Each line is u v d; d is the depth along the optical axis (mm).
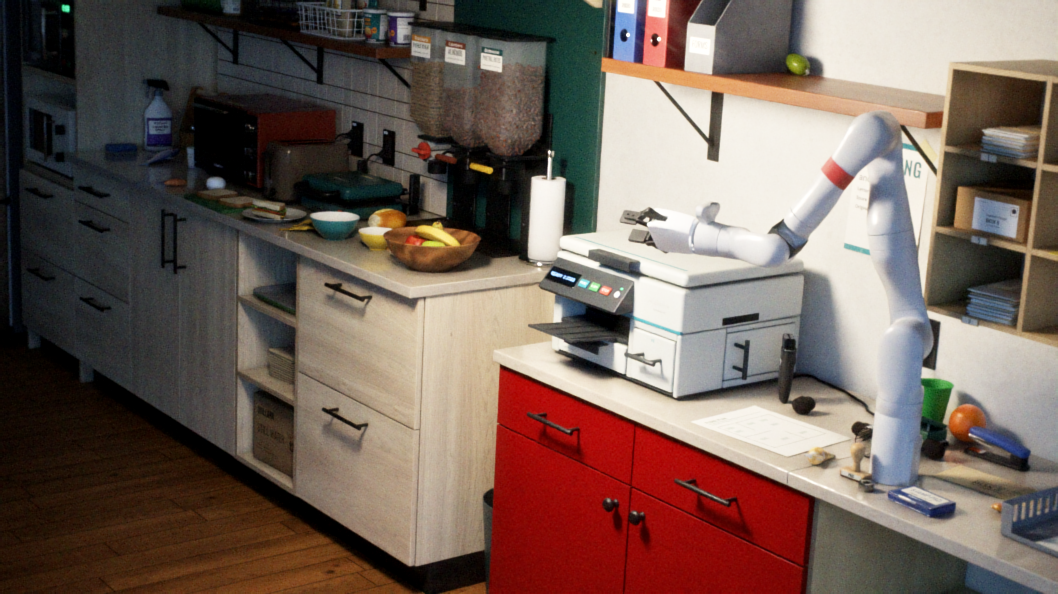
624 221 3527
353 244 4821
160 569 4702
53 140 6333
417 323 4391
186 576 4664
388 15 5094
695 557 3650
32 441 5696
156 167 5919
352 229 4857
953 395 3747
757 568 3496
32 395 6193
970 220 3308
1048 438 3555
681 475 3659
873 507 3200
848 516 3426
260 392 5251
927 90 3718
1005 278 3532
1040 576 2906
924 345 3256
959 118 3321
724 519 3562
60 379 6405
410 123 5390
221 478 5439
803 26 3995
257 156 5494
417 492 4517
